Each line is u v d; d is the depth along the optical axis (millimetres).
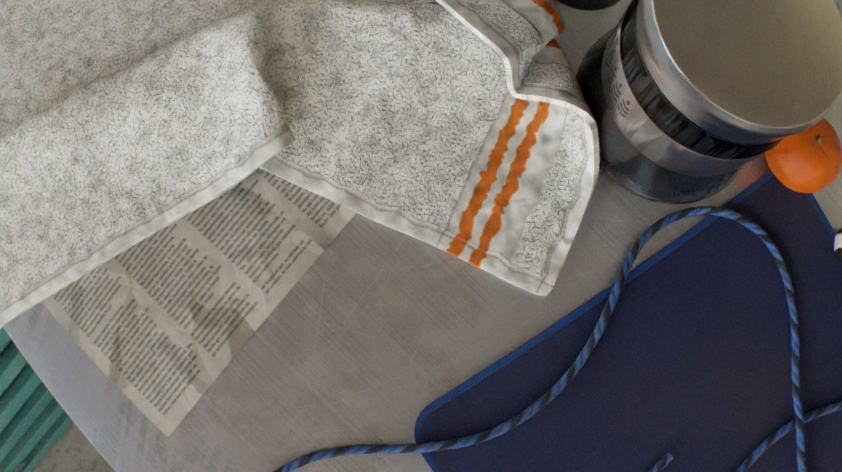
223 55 369
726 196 385
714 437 362
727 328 370
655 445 362
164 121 377
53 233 378
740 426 362
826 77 256
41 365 372
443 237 377
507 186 381
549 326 375
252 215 383
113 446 365
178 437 366
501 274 375
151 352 373
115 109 375
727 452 360
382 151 379
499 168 382
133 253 381
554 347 370
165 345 373
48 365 372
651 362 368
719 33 258
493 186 381
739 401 364
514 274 375
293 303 377
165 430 366
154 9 398
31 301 372
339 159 378
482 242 377
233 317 375
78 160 378
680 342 370
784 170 359
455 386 371
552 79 365
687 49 257
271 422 368
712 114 258
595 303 373
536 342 370
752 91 254
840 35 259
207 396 370
